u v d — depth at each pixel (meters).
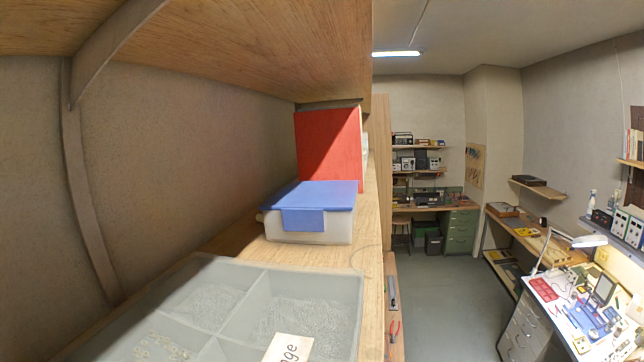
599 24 0.425
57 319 0.103
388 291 1.266
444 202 2.851
